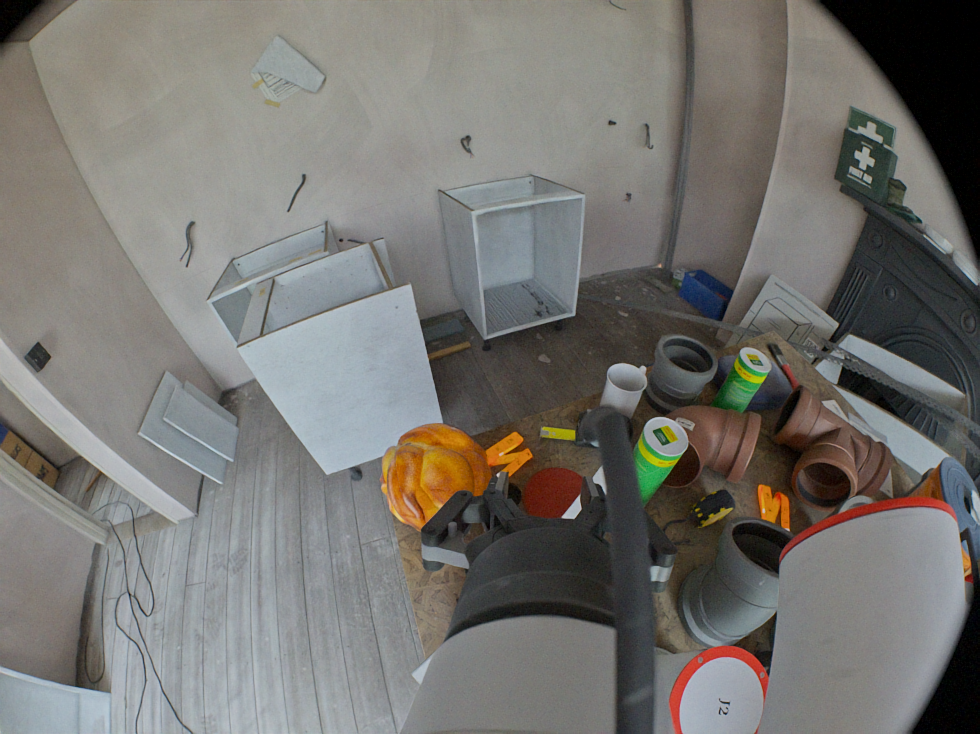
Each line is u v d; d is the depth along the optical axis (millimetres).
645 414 638
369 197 1624
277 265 1317
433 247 1936
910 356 548
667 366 559
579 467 595
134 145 1015
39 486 1190
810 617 57
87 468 2096
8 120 421
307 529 1461
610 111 1438
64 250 925
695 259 1994
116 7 452
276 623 1194
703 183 1618
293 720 937
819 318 950
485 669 69
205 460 1659
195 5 643
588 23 1027
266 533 1478
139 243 1372
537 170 1687
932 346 426
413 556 548
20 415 1693
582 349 1894
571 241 1589
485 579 113
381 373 1143
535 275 2152
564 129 1511
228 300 1465
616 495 58
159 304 1659
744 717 164
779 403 539
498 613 94
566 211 1514
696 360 598
